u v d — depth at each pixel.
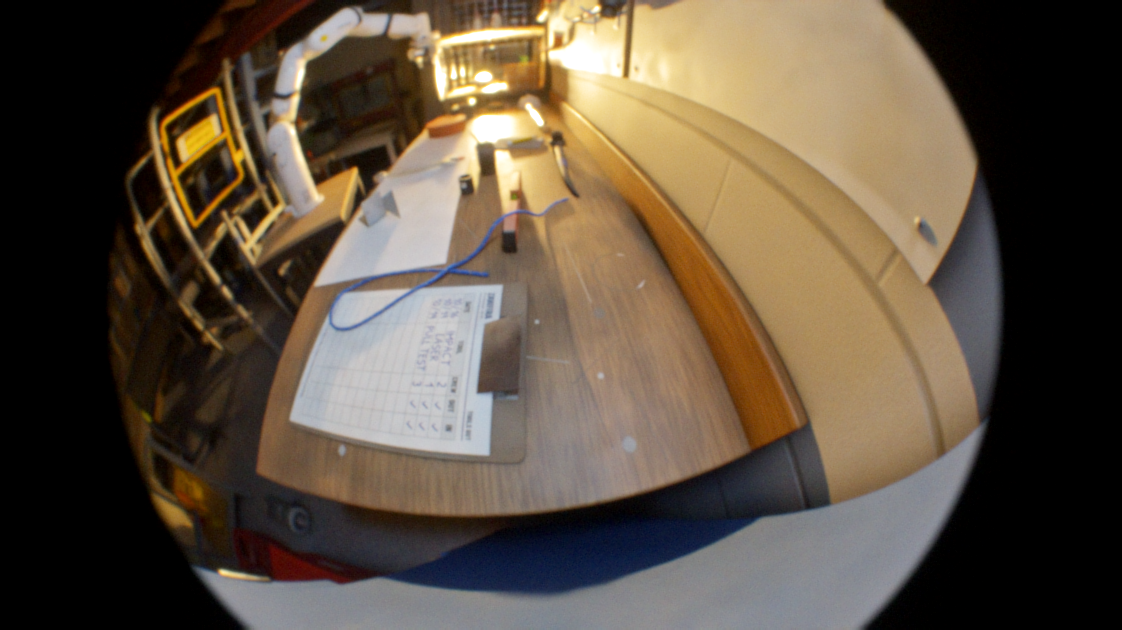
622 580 0.151
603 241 0.440
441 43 1.008
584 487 0.217
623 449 0.239
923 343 0.056
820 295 0.158
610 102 0.536
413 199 0.551
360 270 0.401
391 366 0.286
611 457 0.234
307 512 0.684
